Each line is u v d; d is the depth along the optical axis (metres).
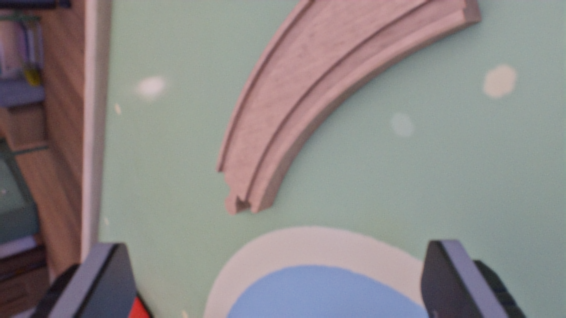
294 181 0.202
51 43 2.283
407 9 0.124
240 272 0.264
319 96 0.163
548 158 0.116
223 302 0.293
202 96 0.247
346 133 0.169
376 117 0.156
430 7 0.122
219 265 0.284
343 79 0.149
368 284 0.181
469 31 0.124
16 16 2.234
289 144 0.180
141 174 0.352
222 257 0.278
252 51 0.202
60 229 3.383
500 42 0.118
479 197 0.134
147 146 0.328
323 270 0.202
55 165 2.952
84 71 1.986
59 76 2.326
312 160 0.189
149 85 0.298
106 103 0.374
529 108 0.117
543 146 0.117
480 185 0.133
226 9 0.209
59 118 2.550
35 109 2.739
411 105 0.144
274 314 0.245
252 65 0.205
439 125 0.138
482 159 0.130
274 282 0.237
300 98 0.168
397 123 0.150
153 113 0.304
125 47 0.313
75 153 2.470
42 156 3.216
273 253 0.231
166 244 0.347
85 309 0.086
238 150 0.210
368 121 0.160
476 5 0.119
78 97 2.158
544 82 0.113
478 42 0.123
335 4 0.143
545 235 0.122
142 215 0.374
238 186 0.219
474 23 0.121
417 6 0.123
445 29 0.118
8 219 3.851
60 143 2.687
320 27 0.151
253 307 0.262
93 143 0.398
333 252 0.193
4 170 4.056
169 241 0.341
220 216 0.266
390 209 0.162
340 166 0.176
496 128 0.125
